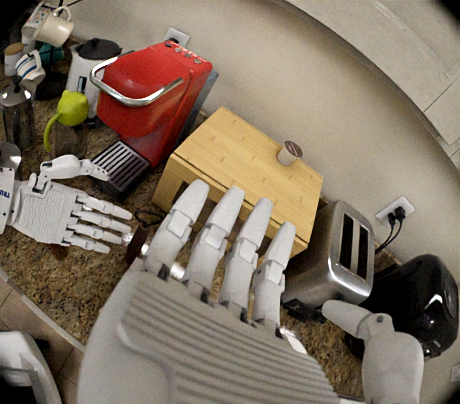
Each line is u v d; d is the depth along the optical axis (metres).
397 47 0.194
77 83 0.520
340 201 0.638
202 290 0.110
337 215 0.602
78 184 0.547
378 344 0.080
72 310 0.408
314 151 0.687
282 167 0.622
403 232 0.731
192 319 0.069
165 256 0.112
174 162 0.496
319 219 0.641
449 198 0.581
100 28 0.622
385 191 0.671
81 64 0.483
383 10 0.173
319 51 0.502
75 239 0.316
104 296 0.457
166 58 0.421
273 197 0.553
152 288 0.070
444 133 0.227
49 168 0.236
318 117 0.618
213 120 0.599
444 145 0.252
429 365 0.640
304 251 0.611
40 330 0.941
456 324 0.456
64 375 0.878
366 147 0.615
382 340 0.082
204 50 0.598
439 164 0.540
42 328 0.953
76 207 0.300
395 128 0.545
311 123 0.636
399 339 0.078
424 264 0.559
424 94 0.213
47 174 0.237
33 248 0.423
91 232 0.331
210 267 0.123
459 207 0.578
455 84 0.183
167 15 0.549
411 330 0.468
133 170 0.588
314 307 0.566
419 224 0.685
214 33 0.556
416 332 0.456
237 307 0.114
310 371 0.074
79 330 0.394
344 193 0.735
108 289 0.468
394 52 0.200
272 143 0.656
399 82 0.220
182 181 0.525
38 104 0.586
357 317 0.106
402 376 0.060
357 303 0.518
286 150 0.595
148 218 0.594
